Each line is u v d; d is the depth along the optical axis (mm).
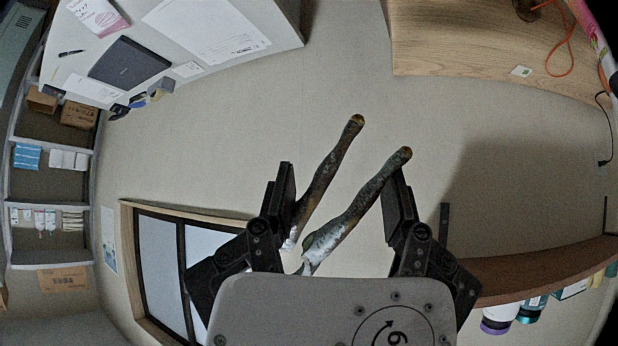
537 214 276
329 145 496
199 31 432
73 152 934
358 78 479
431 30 256
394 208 107
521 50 191
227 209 594
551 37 104
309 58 534
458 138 380
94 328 879
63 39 251
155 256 880
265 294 73
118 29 320
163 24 374
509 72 273
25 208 565
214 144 634
